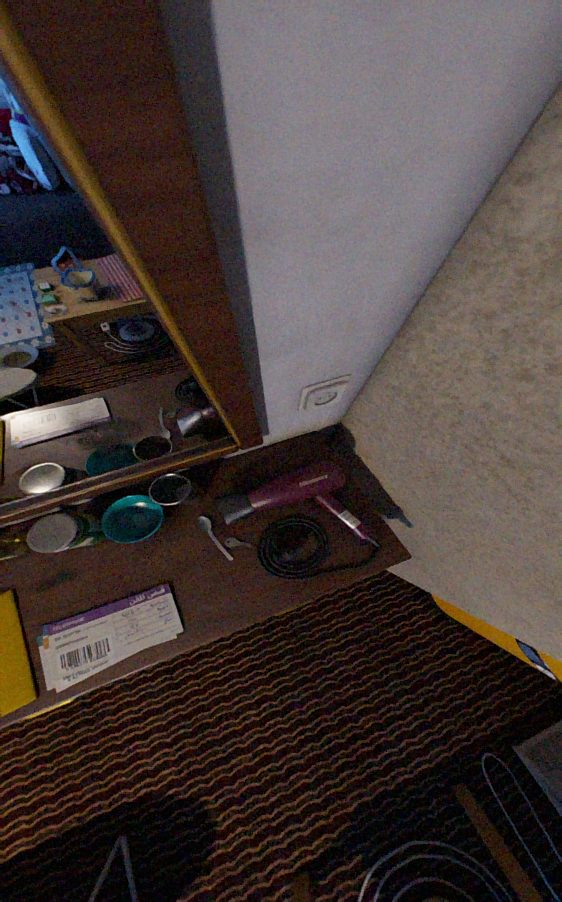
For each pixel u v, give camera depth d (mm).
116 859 780
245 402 272
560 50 107
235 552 437
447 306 214
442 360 245
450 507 355
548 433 196
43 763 872
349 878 762
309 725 911
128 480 385
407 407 326
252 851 786
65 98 68
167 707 934
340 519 424
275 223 133
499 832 800
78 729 909
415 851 784
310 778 853
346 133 109
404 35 90
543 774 773
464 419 258
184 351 170
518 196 146
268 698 943
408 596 1087
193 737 898
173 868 772
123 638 380
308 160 113
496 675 969
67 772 862
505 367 199
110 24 61
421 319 242
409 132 116
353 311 221
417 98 106
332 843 792
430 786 844
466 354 221
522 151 136
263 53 83
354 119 106
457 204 158
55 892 754
